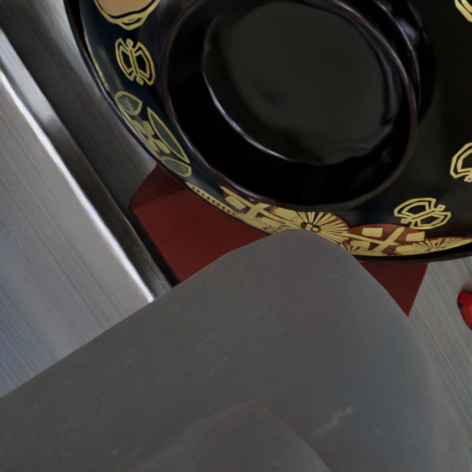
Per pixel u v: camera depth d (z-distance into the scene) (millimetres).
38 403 55
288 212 263
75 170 392
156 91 255
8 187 402
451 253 285
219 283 53
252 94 246
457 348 410
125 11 247
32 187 398
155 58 249
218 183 267
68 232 404
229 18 236
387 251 273
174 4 239
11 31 395
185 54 237
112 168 416
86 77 396
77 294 421
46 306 431
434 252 287
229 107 248
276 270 51
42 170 391
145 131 271
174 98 240
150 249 433
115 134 406
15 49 381
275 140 249
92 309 423
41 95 386
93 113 404
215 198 276
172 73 237
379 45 227
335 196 241
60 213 400
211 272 56
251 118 249
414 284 378
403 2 220
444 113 232
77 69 395
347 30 229
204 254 352
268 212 267
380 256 293
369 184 236
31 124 382
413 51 226
